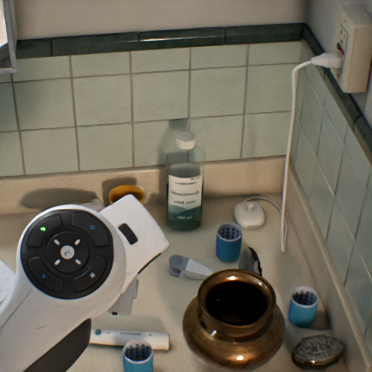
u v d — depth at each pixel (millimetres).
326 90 1251
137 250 681
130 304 722
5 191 1499
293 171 1482
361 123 1090
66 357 562
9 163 1474
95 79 1379
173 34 1337
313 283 1350
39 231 540
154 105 1424
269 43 1367
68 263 533
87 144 1463
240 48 1368
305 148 1398
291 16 1347
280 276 1368
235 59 1380
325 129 1267
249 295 1247
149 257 682
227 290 1252
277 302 1316
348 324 1164
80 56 1348
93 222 552
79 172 1499
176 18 1331
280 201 1544
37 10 1297
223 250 1388
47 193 1512
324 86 1256
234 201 1549
